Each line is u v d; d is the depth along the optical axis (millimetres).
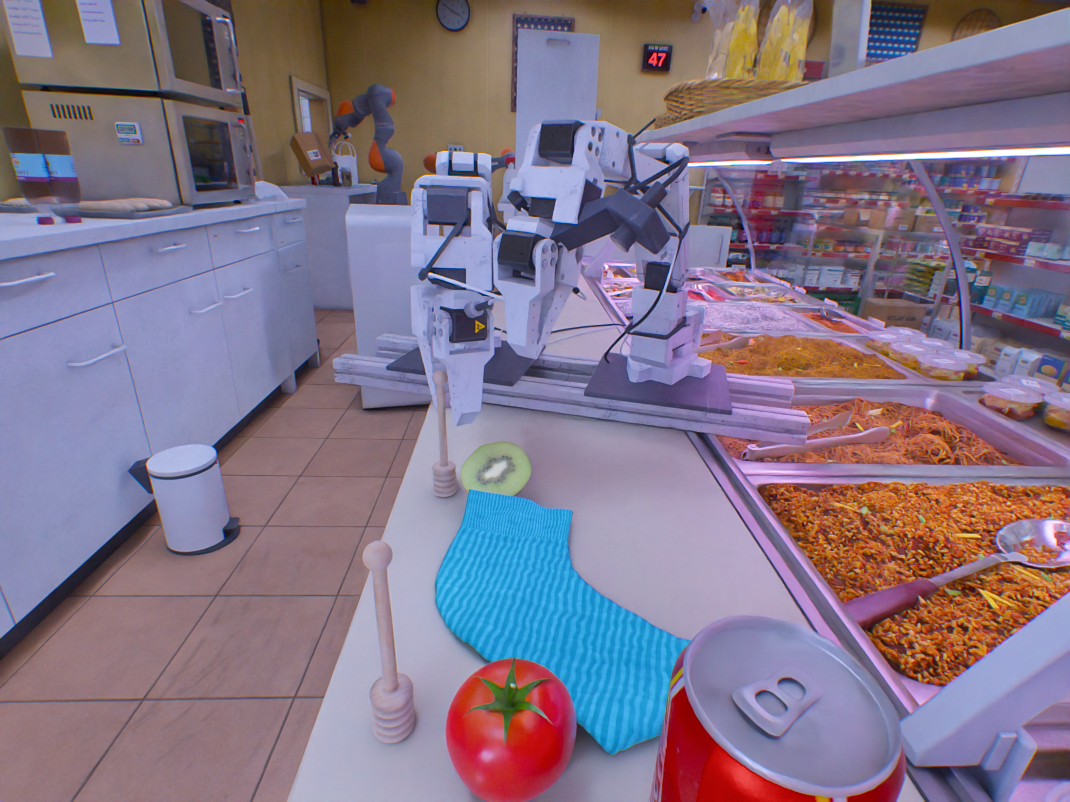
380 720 265
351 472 2098
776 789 144
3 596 1201
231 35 2060
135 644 1319
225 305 2101
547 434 594
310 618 1419
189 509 1574
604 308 1170
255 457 2171
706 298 1705
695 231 3305
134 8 1692
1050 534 580
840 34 935
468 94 5155
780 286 1992
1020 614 478
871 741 157
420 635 332
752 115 812
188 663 1277
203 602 1453
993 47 404
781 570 401
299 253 2820
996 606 495
